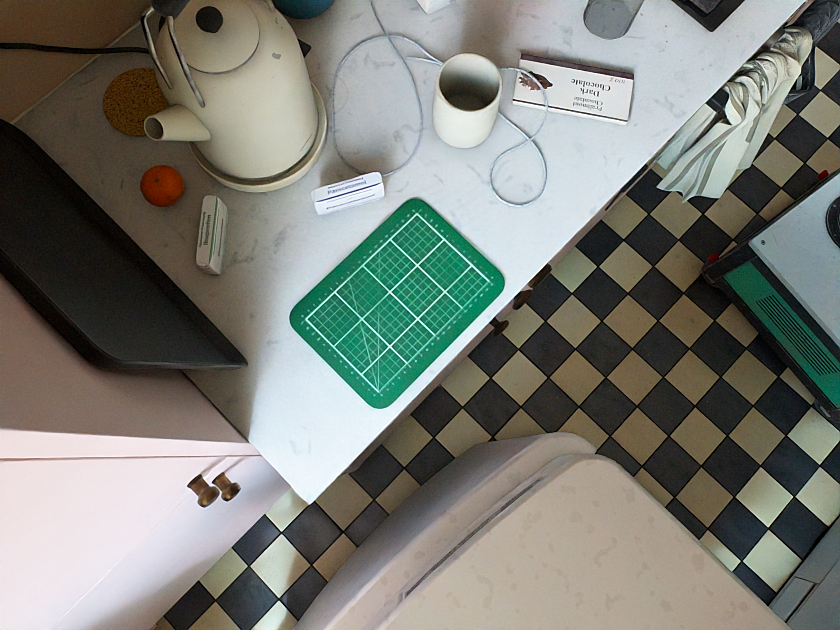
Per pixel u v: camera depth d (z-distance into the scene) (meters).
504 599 0.686
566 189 0.866
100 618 0.900
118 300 0.658
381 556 0.902
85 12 0.829
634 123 0.889
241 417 0.791
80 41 0.855
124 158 0.861
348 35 0.909
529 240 0.849
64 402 0.401
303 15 0.894
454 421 1.685
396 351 0.810
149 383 0.620
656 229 1.813
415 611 0.681
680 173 1.266
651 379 1.721
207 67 0.663
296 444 0.786
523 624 0.681
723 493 1.661
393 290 0.827
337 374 0.805
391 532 1.109
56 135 0.866
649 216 1.821
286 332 0.815
